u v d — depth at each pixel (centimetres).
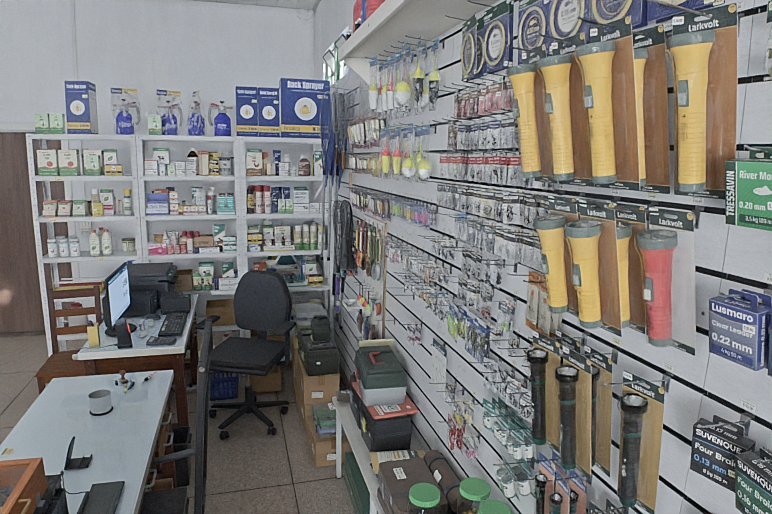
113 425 199.8
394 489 181.6
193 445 319.2
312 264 431.7
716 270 85.5
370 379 225.3
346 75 377.8
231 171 412.5
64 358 338.6
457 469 196.6
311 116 402.0
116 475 167.8
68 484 161.3
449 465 196.5
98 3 465.2
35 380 400.9
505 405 155.2
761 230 77.2
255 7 505.2
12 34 449.6
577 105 103.4
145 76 489.3
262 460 305.9
